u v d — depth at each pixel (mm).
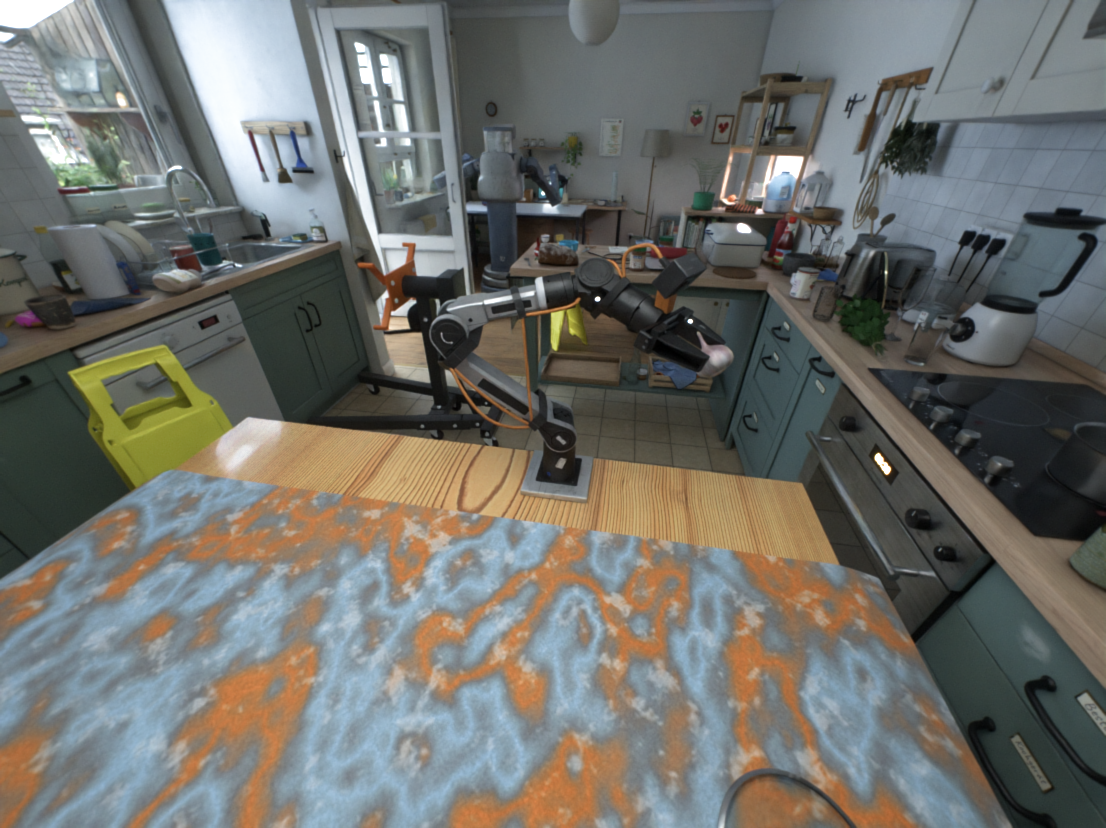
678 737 520
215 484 887
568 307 672
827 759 503
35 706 541
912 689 573
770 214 2971
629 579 706
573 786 480
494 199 3841
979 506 713
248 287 1873
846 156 2517
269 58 1974
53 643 608
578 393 2798
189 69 2054
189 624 633
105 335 1398
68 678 569
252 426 1070
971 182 1558
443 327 665
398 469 938
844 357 1200
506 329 3718
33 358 1189
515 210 3956
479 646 610
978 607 714
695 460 2226
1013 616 654
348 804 465
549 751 507
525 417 795
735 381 2191
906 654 618
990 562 700
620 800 470
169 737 515
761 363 1911
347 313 2573
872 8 2394
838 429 1163
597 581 702
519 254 5431
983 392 1027
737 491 890
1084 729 547
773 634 630
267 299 1990
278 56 1964
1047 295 1031
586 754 505
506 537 777
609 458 2232
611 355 3295
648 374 2500
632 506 851
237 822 452
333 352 2494
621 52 4669
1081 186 1175
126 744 508
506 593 682
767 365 1834
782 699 557
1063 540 653
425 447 1005
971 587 738
